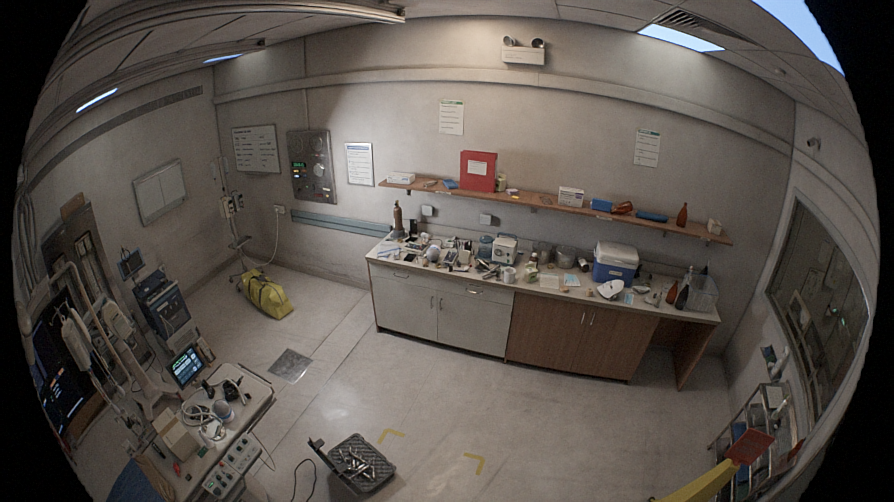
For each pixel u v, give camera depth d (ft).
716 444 5.886
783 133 5.417
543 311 8.762
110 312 5.069
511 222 10.044
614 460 6.827
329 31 8.951
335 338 11.030
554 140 8.525
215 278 13.742
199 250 12.784
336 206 11.994
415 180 10.057
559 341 9.031
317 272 13.969
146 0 1.443
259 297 11.560
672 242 8.478
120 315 5.411
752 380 6.523
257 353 10.090
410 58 8.705
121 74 3.778
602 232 9.183
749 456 2.854
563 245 9.560
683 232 7.383
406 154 10.166
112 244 8.061
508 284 8.724
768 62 3.203
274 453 6.979
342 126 10.425
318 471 6.751
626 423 7.795
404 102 9.404
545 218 9.620
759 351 6.631
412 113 9.490
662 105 6.863
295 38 9.379
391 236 10.869
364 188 11.235
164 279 8.644
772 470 2.634
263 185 12.871
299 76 10.036
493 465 7.156
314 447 6.201
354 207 11.736
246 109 11.418
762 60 3.364
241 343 10.399
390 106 9.597
